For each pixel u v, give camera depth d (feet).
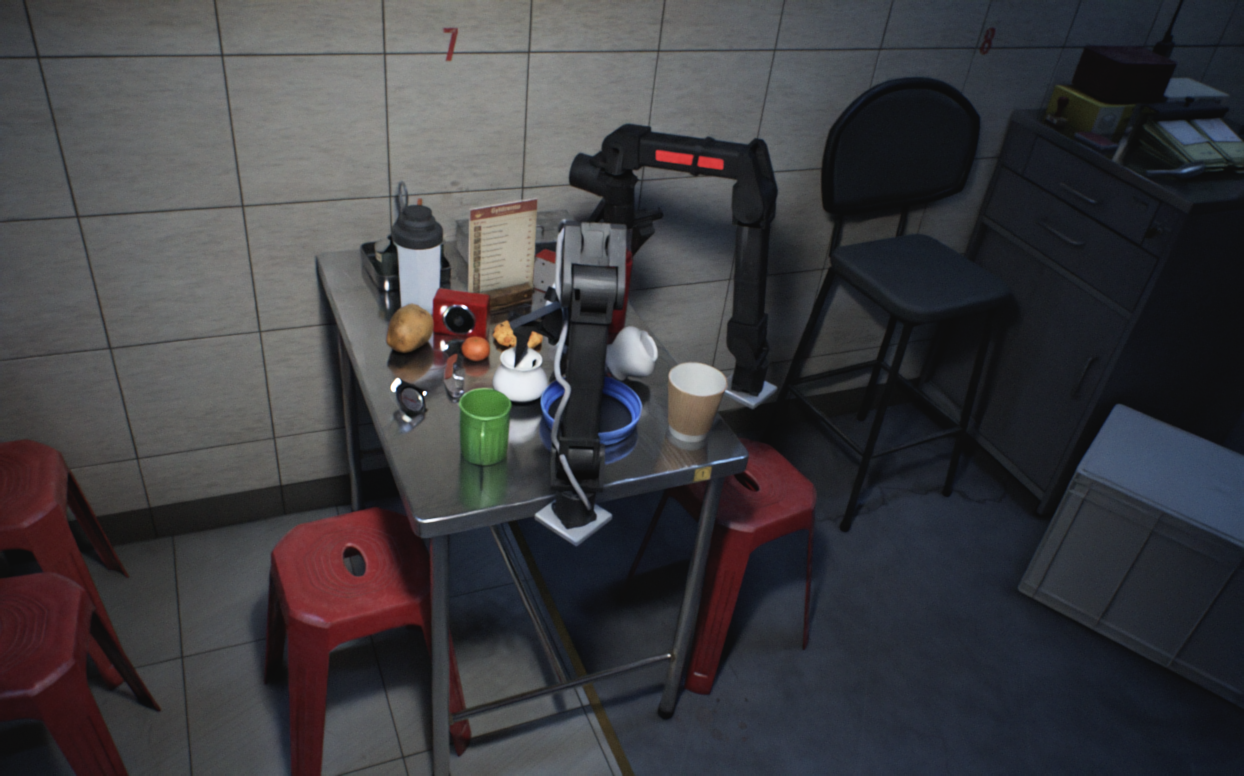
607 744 6.778
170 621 7.200
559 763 6.615
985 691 7.541
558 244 4.717
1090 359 8.301
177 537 7.884
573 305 4.295
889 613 8.096
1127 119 8.418
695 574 6.117
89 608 5.550
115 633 6.629
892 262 8.258
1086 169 8.138
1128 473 7.690
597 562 8.190
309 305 7.160
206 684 6.800
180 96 5.983
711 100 7.474
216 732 6.508
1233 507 7.485
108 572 7.508
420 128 6.700
